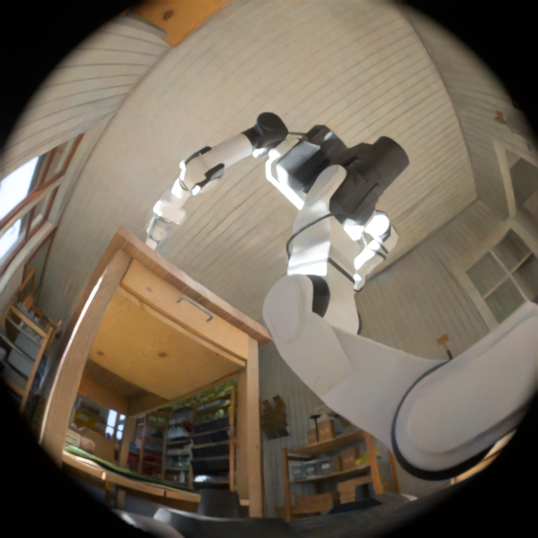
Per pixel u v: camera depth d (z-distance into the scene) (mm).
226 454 2563
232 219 2412
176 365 817
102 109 1179
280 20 1214
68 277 2493
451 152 2147
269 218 2474
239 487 515
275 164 905
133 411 1234
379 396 287
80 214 2002
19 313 1377
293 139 899
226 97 1620
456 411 168
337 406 321
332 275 517
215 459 2447
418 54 1396
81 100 842
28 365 1267
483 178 2162
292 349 399
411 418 199
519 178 2141
